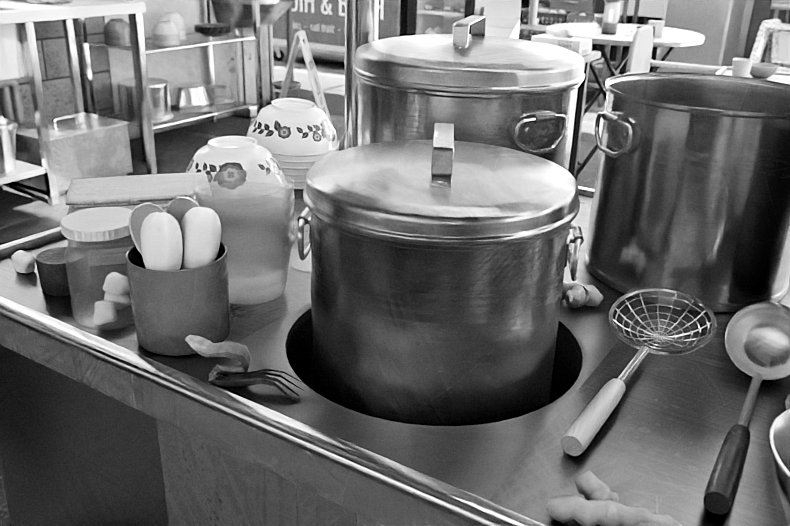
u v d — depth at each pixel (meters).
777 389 0.766
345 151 0.814
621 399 0.742
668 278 0.919
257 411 0.689
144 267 0.829
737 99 1.047
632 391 0.755
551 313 0.750
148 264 0.758
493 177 0.720
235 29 5.124
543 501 0.605
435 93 0.910
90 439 0.933
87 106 4.402
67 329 0.819
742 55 7.678
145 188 1.016
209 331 0.797
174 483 0.855
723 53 5.759
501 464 0.646
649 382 0.771
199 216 0.768
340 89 6.368
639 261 0.934
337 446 0.646
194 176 1.070
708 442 0.682
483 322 0.693
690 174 0.868
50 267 0.898
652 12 7.515
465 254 0.665
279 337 0.836
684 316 0.909
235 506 0.806
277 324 0.863
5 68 3.260
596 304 0.920
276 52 7.577
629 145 0.894
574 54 1.005
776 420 0.569
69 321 0.856
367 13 1.149
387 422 0.697
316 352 0.796
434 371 0.709
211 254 0.778
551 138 0.964
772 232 0.891
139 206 0.787
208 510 0.836
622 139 0.917
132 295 0.786
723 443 0.653
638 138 0.897
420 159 0.764
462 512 0.583
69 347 0.807
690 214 0.882
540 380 0.772
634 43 2.811
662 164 0.882
